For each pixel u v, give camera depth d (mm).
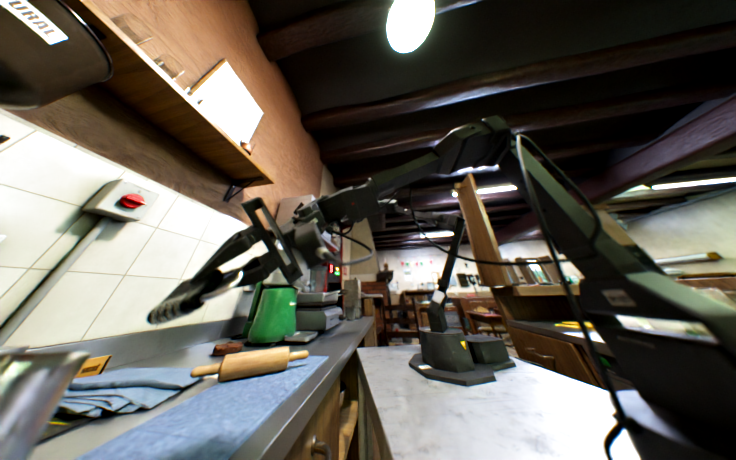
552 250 150
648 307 148
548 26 1346
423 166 301
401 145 2145
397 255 7196
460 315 4253
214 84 826
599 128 2202
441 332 449
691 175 2900
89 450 193
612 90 1774
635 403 155
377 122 2061
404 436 232
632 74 1661
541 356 822
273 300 656
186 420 230
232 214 852
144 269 514
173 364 443
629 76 1677
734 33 1268
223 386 316
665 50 1346
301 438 268
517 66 1532
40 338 352
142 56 425
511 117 1952
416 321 2066
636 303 155
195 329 620
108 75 352
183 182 655
